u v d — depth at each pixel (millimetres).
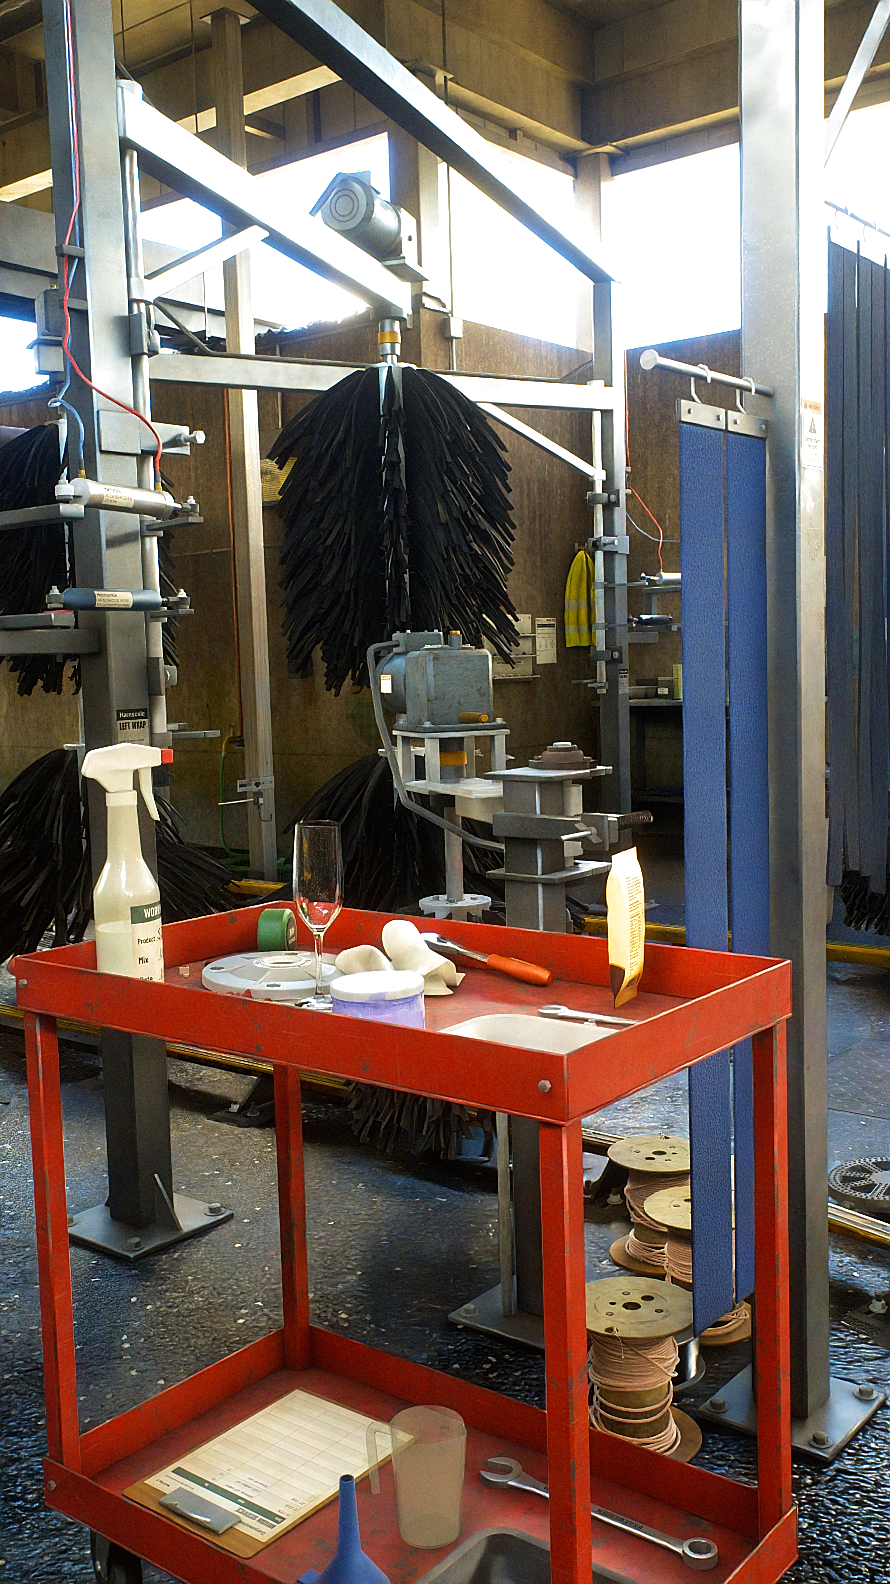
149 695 3005
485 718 2926
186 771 9416
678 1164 2777
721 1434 2209
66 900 5106
